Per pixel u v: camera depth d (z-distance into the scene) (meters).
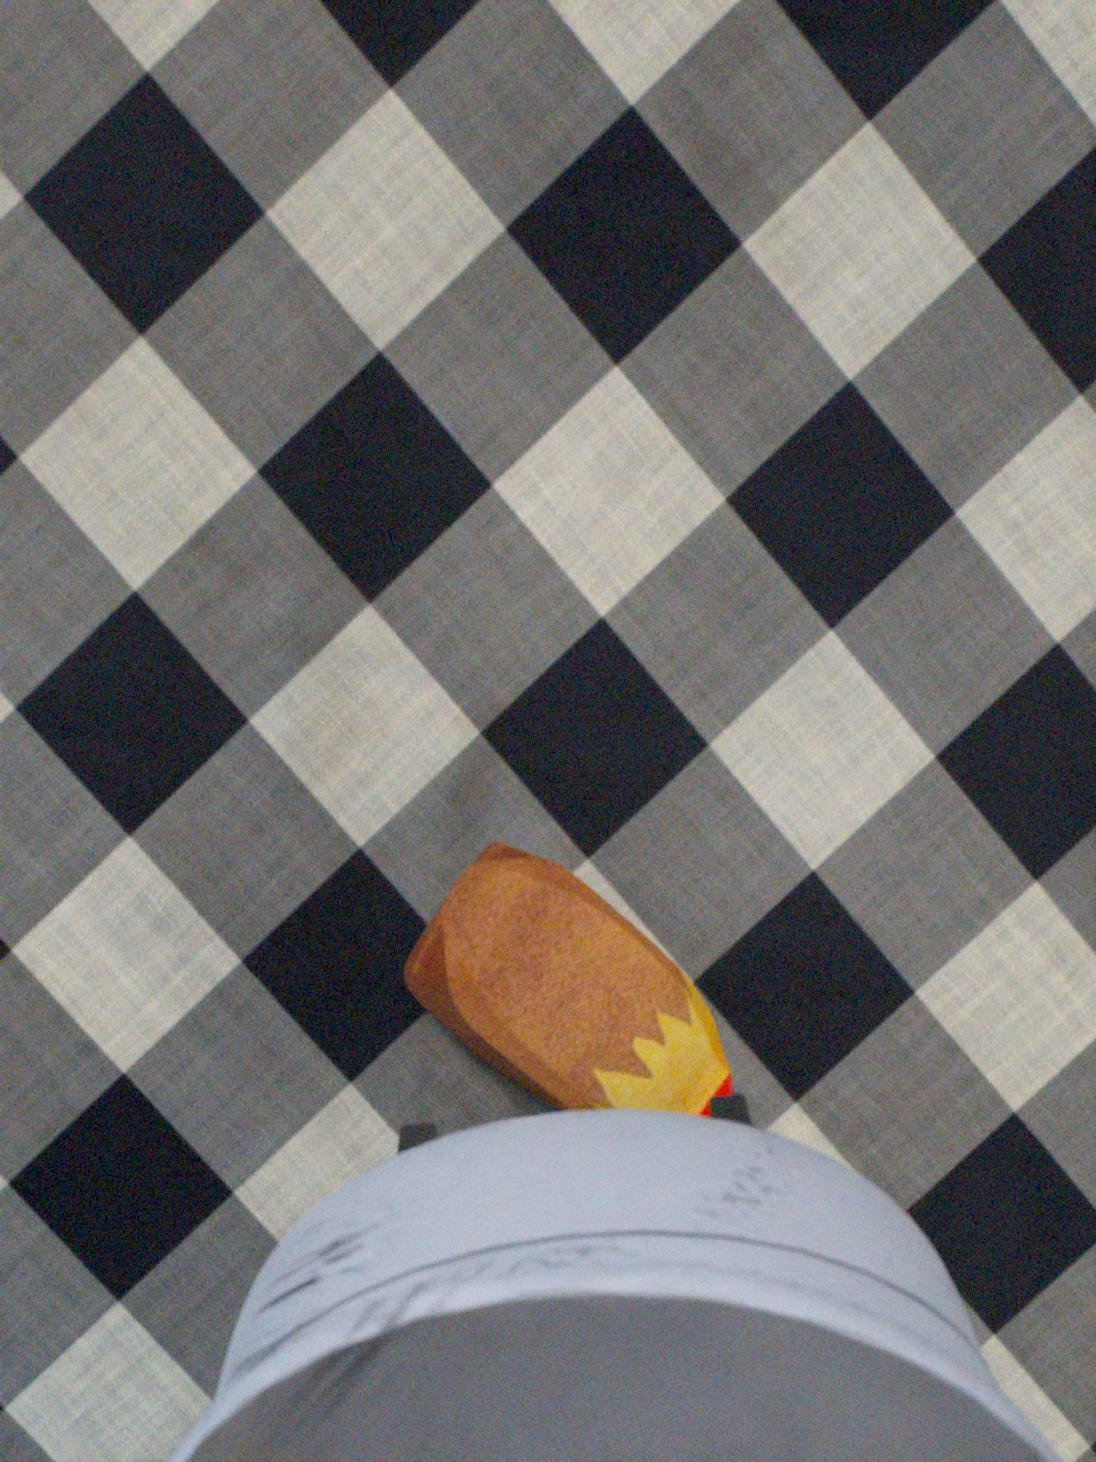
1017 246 0.234
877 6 0.229
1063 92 0.231
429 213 0.230
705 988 0.246
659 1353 0.088
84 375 0.231
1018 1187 0.251
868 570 0.239
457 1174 0.137
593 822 0.242
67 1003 0.242
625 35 0.228
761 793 0.242
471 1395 0.087
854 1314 0.095
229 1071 0.245
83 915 0.241
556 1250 0.121
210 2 0.226
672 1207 0.126
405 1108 0.246
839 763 0.242
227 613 0.236
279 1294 0.139
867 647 0.240
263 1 0.226
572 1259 0.120
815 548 0.238
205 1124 0.245
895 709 0.241
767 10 0.229
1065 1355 0.255
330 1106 0.246
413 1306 0.098
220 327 0.231
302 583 0.236
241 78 0.227
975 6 0.229
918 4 0.229
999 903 0.246
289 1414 0.095
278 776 0.239
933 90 0.231
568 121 0.229
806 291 0.233
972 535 0.239
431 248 0.231
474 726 0.240
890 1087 0.248
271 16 0.226
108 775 0.239
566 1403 0.085
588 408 0.234
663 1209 0.125
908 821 0.243
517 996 0.202
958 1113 0.249
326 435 0.234
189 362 0.232
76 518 0.234
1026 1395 0.255
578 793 0.241
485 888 0.196
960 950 0.246
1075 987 0.248
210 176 0.229
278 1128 0.246
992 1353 0.254
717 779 0.242
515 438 0.235
